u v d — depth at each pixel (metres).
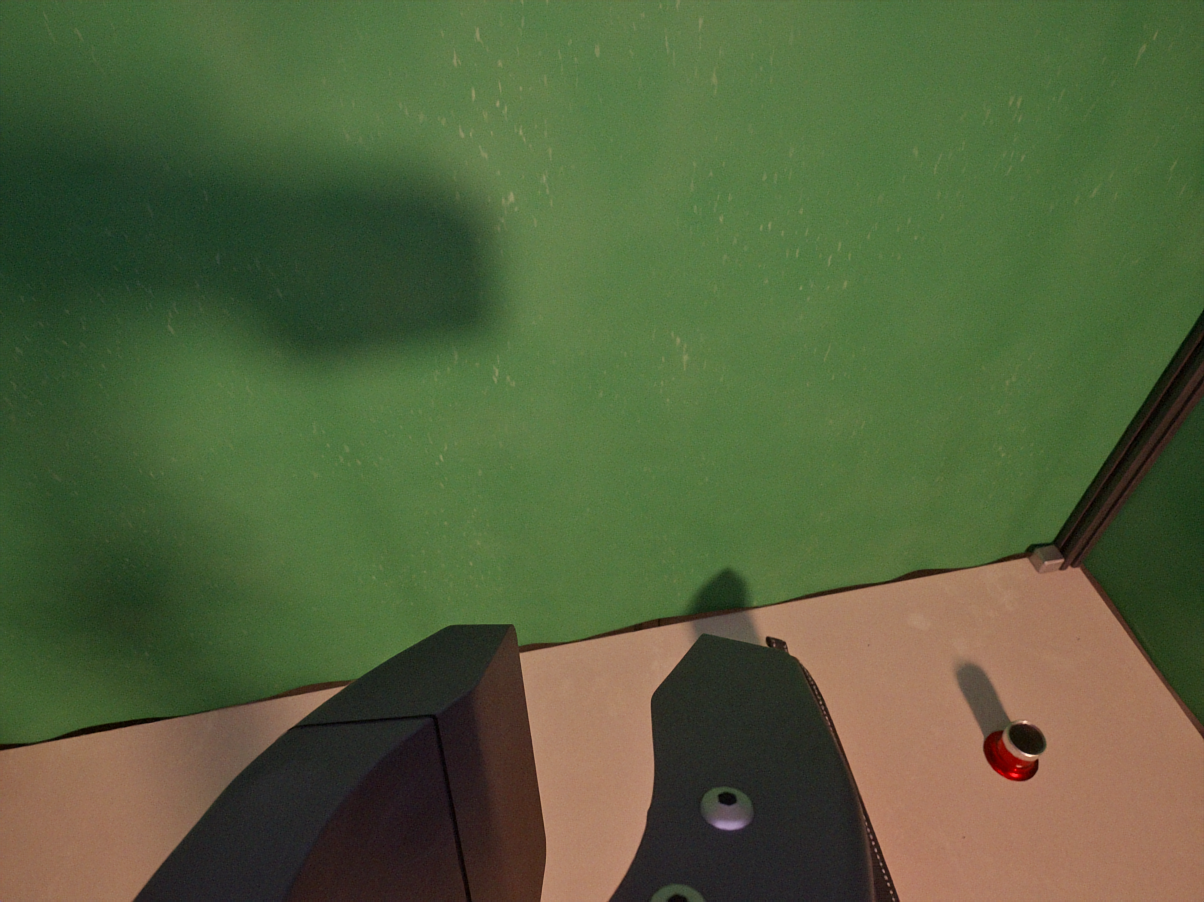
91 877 0.578
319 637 0.617
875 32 0.341
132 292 0.370
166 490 0.472
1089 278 0.473
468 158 0.349
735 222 0.400
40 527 0.471
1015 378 0.535
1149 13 0.360
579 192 0.375
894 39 0.345
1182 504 0.586
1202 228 0.462
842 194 0.398
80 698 0.625
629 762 0.611
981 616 0.678
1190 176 0.428
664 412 0.499
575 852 0.569
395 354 0.425
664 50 0.333
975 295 0.466
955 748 0.602
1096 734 0.603
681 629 0.687
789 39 0.337
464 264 0.390
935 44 0.351
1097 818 0.563
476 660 0.124
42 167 0.322
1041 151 0.400
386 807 0.100
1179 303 0.505
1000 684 0.635
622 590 0.646
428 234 0.376
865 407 0.527
